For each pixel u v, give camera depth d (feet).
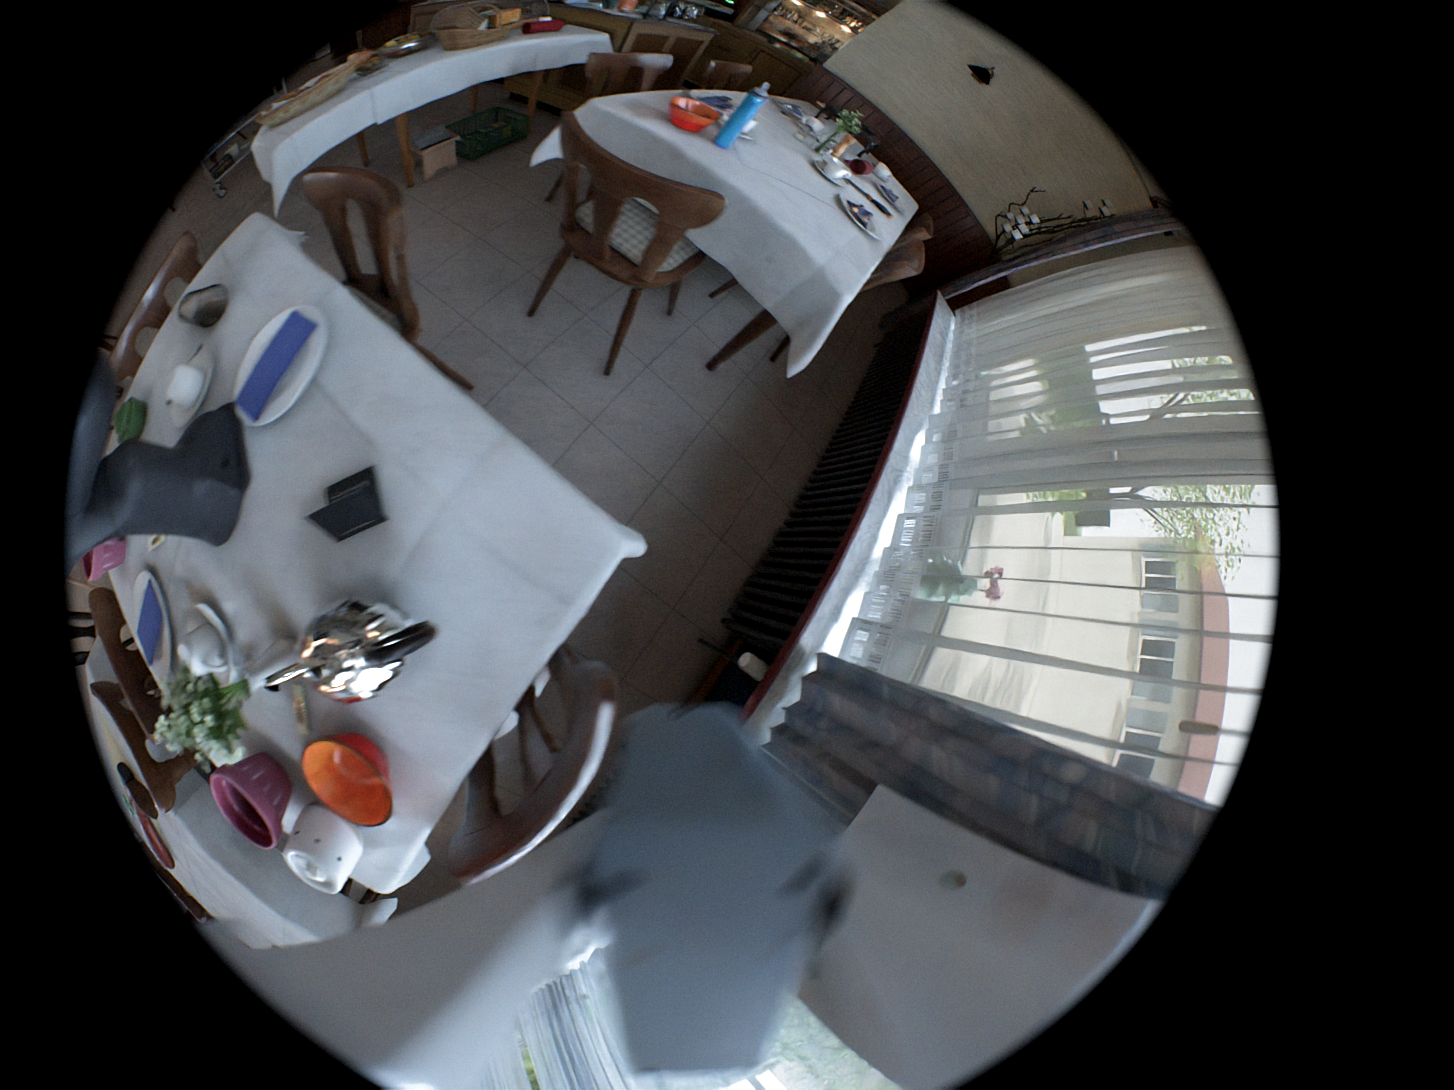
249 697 0.545
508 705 1.338
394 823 1.055
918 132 2.508
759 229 2.031
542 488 1.383
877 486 2.901
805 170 2.099
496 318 3.350
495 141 2.773
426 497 1.200
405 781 1.113
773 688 2.469
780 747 2.278
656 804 0.170
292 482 0.921
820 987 0.617
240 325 0.596
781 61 2.336
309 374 0.864
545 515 1.391
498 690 1.317
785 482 4.902
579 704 1.432
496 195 3.079
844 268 2.154
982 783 1.004
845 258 2.176
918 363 3.371
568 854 0.172
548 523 1.397
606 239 2.074
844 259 2.168
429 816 1.142
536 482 1.373
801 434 5.026
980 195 2.949
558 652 1.868
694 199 1.459
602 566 1.488
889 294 6.401
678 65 2.208
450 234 2.932
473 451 1.270
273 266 0.613
